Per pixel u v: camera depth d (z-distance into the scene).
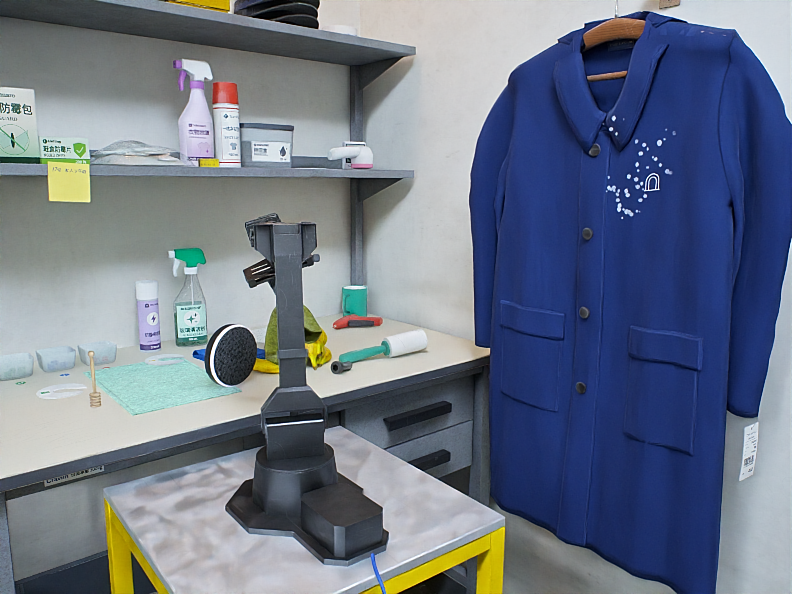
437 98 1.810
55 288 1.575
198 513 1.004
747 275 1.064
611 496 1.284
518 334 1.392
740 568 1.306
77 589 1.564
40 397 1.296
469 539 0.956
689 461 1.136
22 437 1.101
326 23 1.954
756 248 1.036
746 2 1.183
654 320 1.164
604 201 1.221
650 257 1.172
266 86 1.857
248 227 1.247
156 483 1.101
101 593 1.600
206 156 1.580
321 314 2.094
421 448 1.607
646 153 1.149
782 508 1.232
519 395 1.412
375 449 1.245
